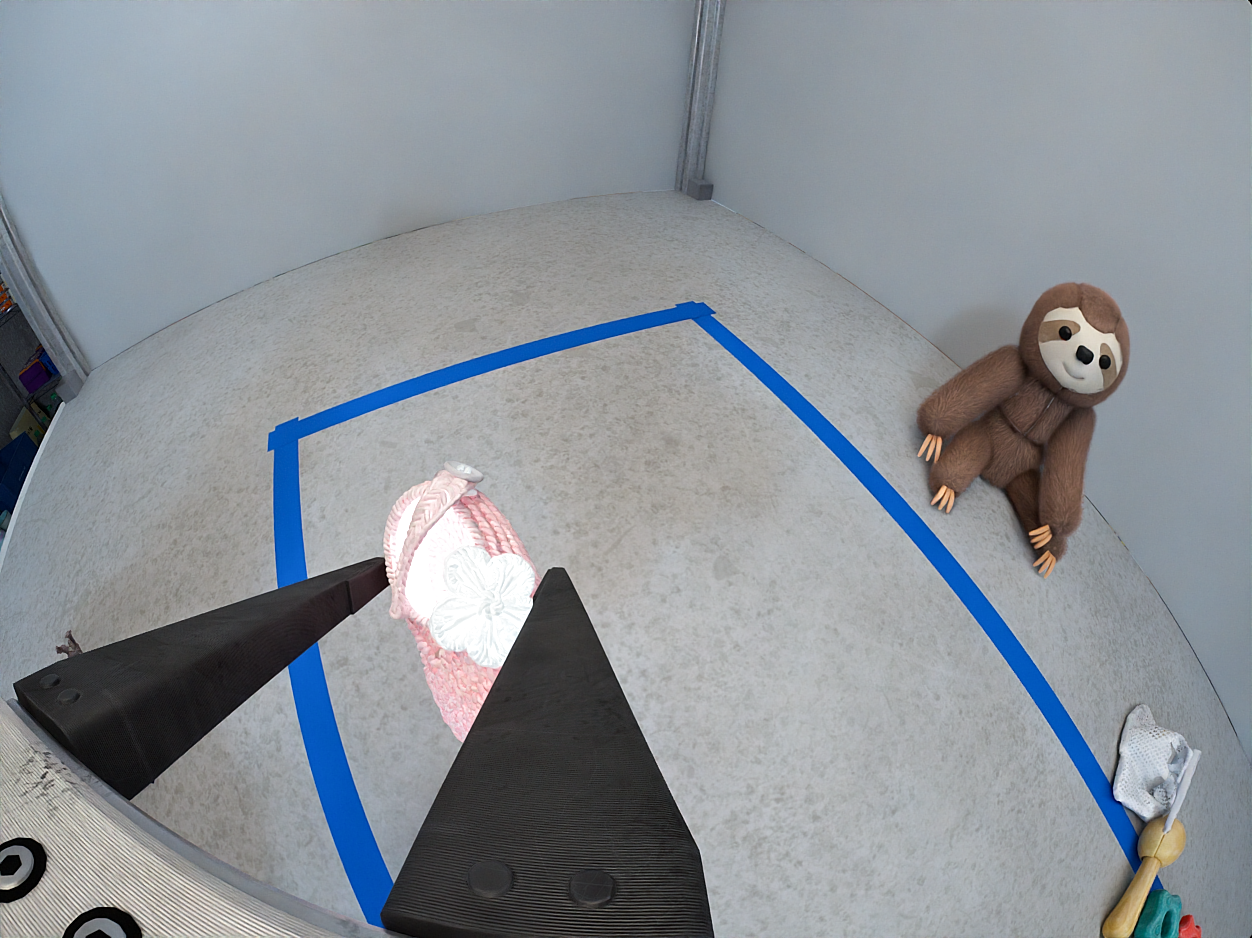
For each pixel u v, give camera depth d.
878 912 0.155
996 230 0.380
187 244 0.451
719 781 0.218
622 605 0.289
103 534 0.267
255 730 0.204
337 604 0.111
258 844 0.157
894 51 0.361
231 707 0.064
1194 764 0.108
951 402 0.343
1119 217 0.231
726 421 0.401
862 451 0.389
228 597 0.259
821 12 0.405
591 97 0.631
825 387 0.445
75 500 0.284
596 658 0.080
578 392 0.414
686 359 0.455
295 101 0.409
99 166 0.267
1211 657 0.196
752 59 0.559
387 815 0.189
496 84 0.546
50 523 0.258
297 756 0.200
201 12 0.221
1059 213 0.296
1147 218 0.200
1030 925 0.117
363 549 0.299
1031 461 0.322
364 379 0.417
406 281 0.549
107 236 0.343
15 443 0.900
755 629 0.281
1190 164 0.126
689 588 0.298
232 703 0.064
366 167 0.549
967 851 0.169
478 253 0.603
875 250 0.560
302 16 0.316
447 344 0.455
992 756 0.210
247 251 0.527
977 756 0.212
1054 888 0.129
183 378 0.419
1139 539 0.305
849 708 0.244
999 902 0.138
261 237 0.527
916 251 0.500
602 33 0.540
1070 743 0.202
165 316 0.496
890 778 0.212
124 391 0.404
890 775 0.213
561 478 0.351
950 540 0.329
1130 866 0.111
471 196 0.681
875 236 0.549
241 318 0.505
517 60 0.528
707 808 0.208
